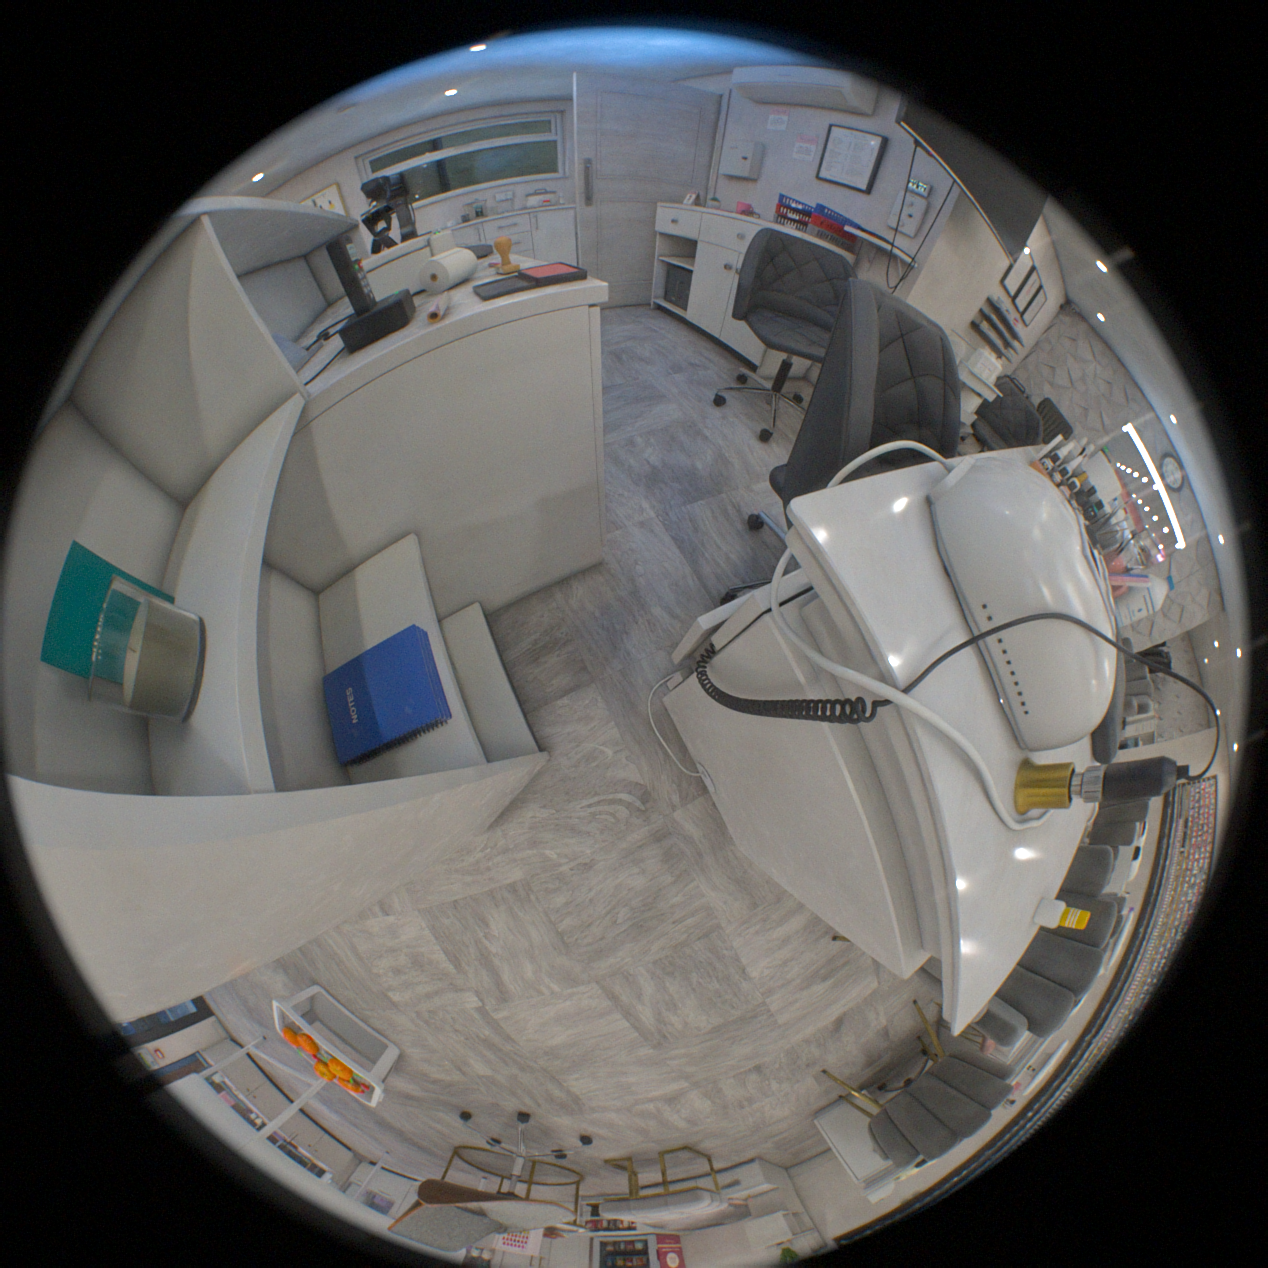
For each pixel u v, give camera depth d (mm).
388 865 267
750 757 407
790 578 256
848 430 312
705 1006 638
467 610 829
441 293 268
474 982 641
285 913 112
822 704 171
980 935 81
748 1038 583
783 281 659
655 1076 532
